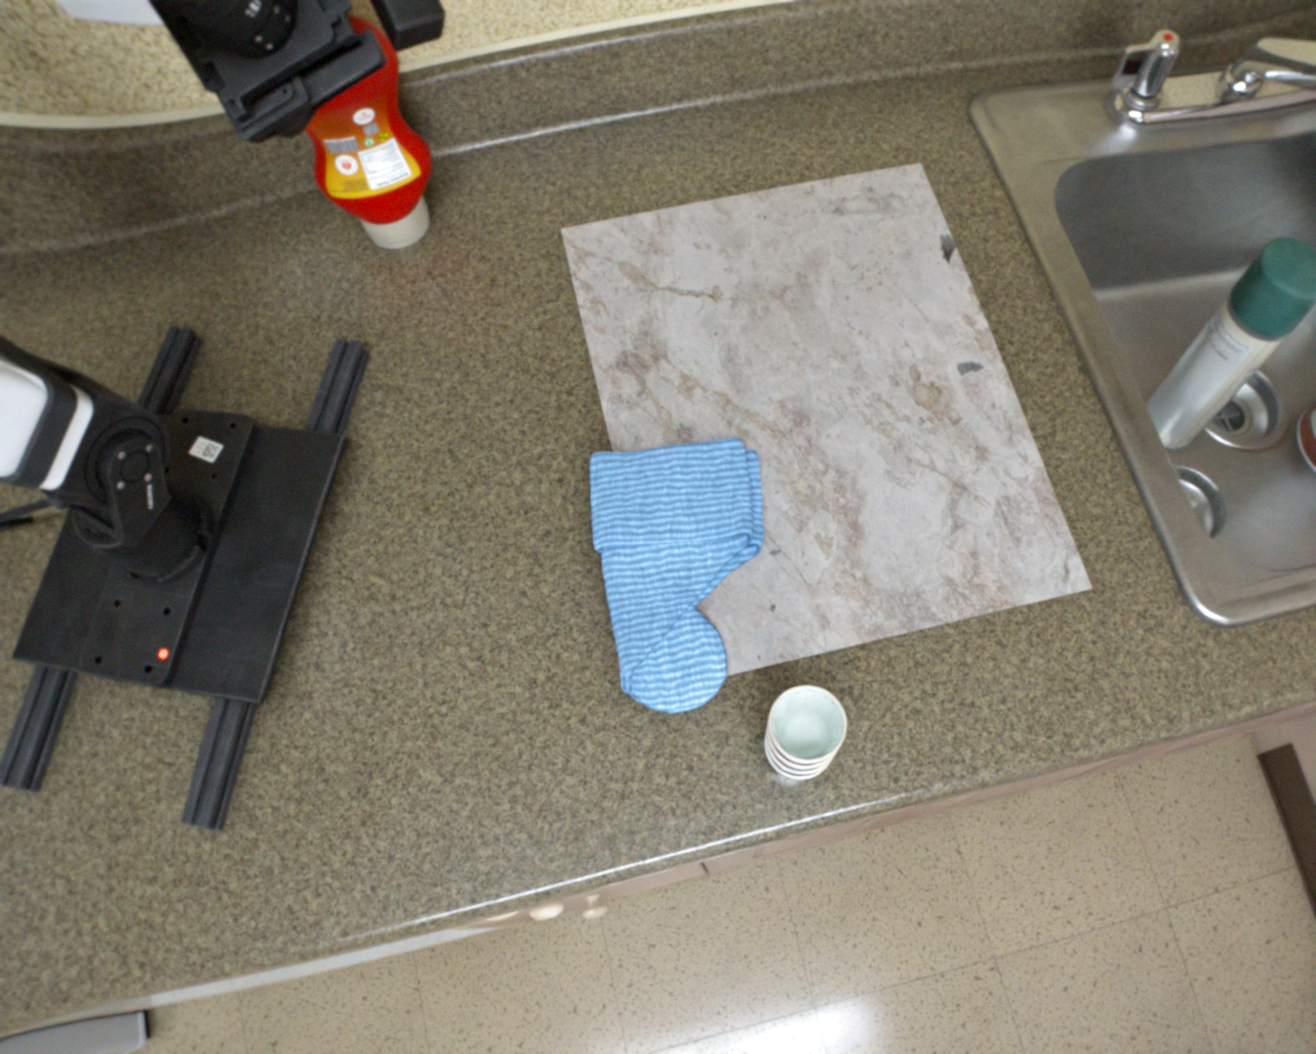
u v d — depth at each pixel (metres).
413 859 0.544
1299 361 0.870
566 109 0.707
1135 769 1.502
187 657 0.553
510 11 0.627
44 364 0.445
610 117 0.724
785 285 0.674
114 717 0.567
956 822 1.470
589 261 0.678
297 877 0.539
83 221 0.671
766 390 0.646
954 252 0.686
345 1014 1.363
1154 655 0.592
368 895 0.537
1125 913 1.430
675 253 0.681
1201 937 1.419
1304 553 0.804
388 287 0.672
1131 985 1.396
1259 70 0.691
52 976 0.516
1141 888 1.442
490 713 0.573
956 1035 1.371
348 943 0.530
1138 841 1.465
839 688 0.581
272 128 0.492
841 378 0.650
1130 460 0.631
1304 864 1.439
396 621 0.591
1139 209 0.788
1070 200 0.756
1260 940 1.418
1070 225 0.789
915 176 0.709
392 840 0.547
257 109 0.483
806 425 0.638
